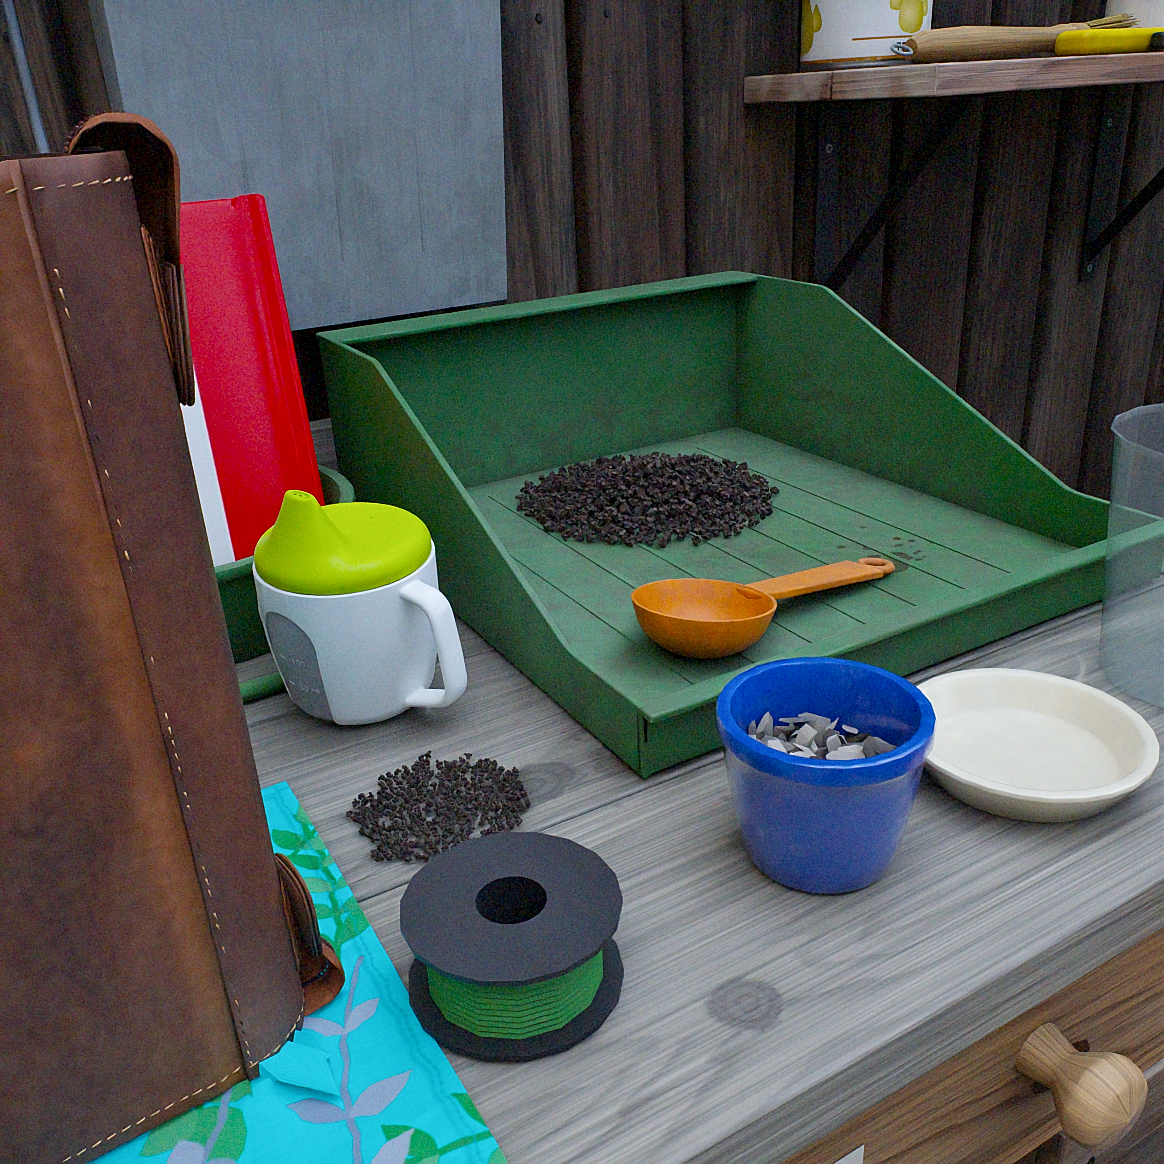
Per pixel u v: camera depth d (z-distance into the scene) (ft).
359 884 1.262
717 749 1.481
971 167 3.262
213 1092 0.982
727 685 1.248
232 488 1.994
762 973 1.102
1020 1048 1.265
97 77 2.067
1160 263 3.858
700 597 1.785
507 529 2.243
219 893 0.920
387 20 2.091
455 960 0.997
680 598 1.782
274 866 0.999
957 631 1.646
